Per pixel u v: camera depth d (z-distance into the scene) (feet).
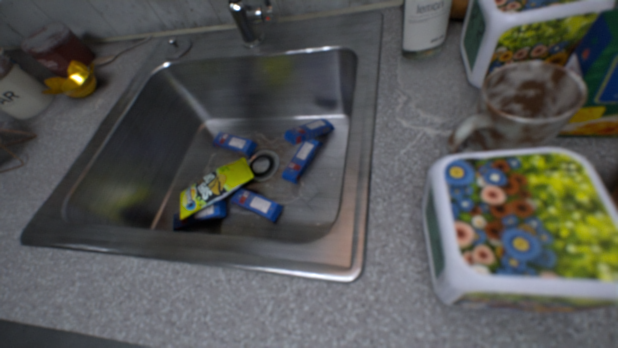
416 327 0.907
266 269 1.104
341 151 2.017
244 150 2.140
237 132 2.366
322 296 1.016
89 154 1.733
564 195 0.685
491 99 1.078
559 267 0.614
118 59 2.286
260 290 1.079
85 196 1.664
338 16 1.889
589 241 0.627
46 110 2.111
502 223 0.682
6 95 1.952
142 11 2.201
